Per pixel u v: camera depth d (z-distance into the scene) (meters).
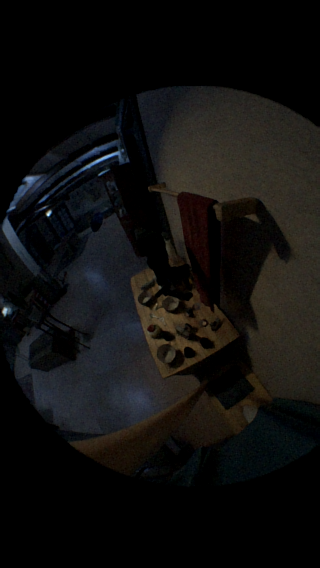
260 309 0.409
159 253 0.361
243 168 0.190
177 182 0.474
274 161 0.126
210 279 0.420
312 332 0.220
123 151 1.221
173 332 0.704
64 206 4.169
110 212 6.023
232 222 0.333
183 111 0.143
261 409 0.314
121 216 1.945
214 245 0.353
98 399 0.975
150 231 0.428
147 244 0.394
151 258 0.356
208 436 0.719
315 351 0.217
